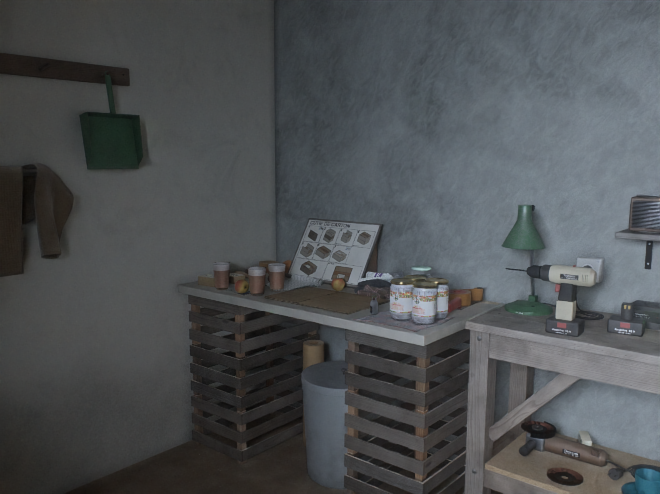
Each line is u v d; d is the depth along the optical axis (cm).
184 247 293.1
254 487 263.1
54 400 251.2
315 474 265.9
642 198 213.1
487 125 255.2
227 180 309.3
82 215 252.9
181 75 282.9
